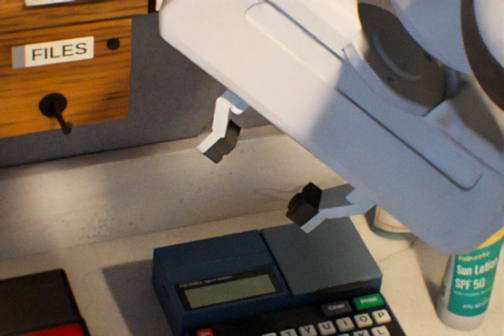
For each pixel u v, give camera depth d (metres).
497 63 0.512
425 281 1.412
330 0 0.668
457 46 0.639
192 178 1.400
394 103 0.677
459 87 0.701
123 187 1.377
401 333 1.310
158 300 1.362
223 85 0.706
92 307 1.347
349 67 0.689
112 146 1.367
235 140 0.740
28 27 0.862
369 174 0.720
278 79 0.696
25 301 1.342
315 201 0.754
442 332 1.363
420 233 0.737
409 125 0.702
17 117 0.908
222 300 1.299
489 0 0.509
